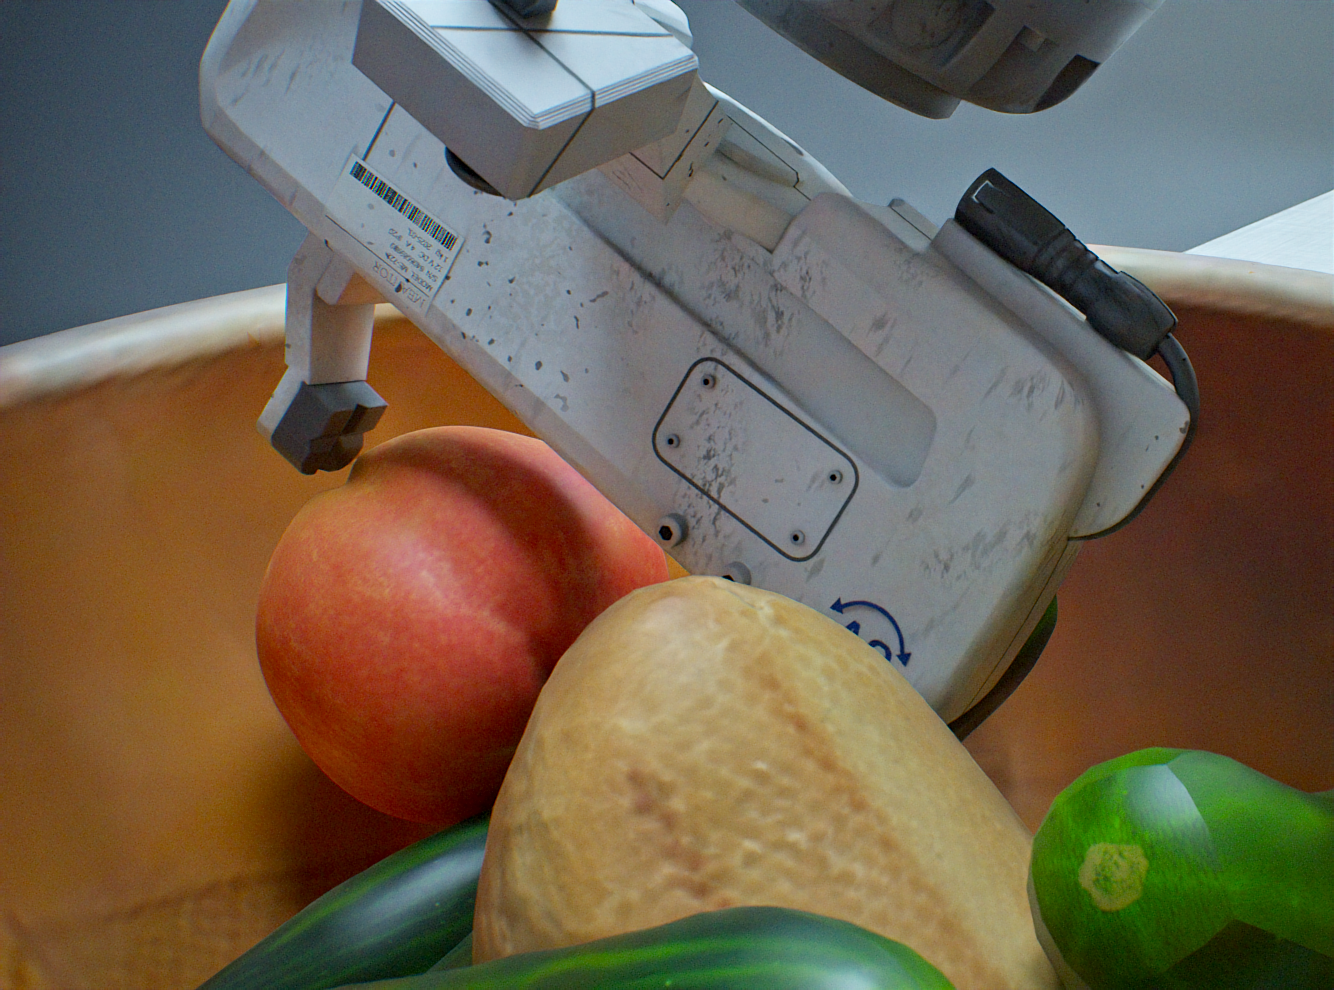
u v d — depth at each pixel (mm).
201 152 581
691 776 250
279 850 391
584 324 335
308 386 368
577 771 249
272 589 361
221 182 589
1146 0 313
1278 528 431
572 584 357
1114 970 231
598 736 251
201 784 386
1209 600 438
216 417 406
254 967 330
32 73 530
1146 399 314
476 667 347
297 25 354
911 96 318
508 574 352
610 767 248
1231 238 1232
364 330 382
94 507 381
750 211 316
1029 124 1006
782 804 252
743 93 800
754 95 807
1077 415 307
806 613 278
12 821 346
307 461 371
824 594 321
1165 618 443
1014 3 294
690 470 329
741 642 263
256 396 413
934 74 303
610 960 193
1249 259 1172
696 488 328
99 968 345
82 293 554
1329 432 422
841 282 317
